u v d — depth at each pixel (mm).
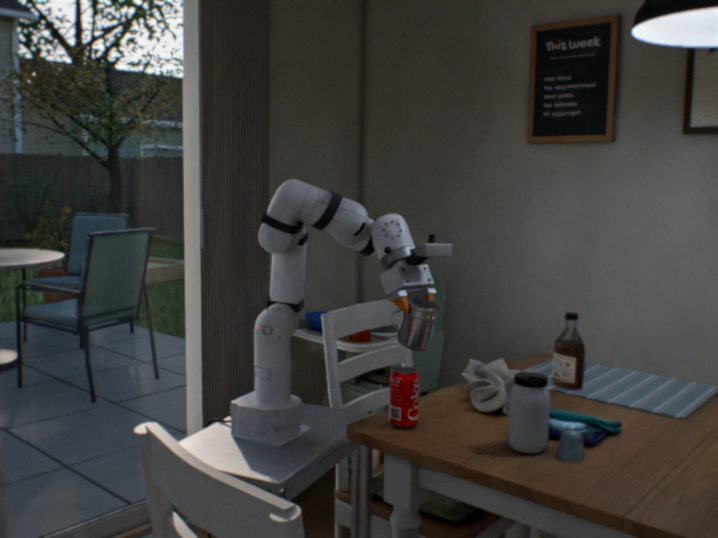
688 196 2257
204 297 2427
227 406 2547
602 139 2407
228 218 2457
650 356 2379
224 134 2414
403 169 3001
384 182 3075
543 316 2629
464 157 2798
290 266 1620
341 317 1912
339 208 1459
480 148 2747
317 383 3069
